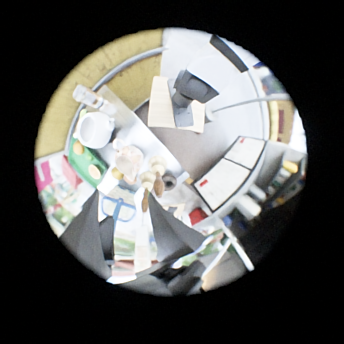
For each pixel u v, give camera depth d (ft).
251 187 2.422
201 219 5.603
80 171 0.534
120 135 0.617
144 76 0.743
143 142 0.713
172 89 0.464
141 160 0.583
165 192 1.070
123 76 0.460
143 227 3.125
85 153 0.521
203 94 0.242
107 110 0.449
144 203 0.485
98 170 0.590
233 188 1.922
